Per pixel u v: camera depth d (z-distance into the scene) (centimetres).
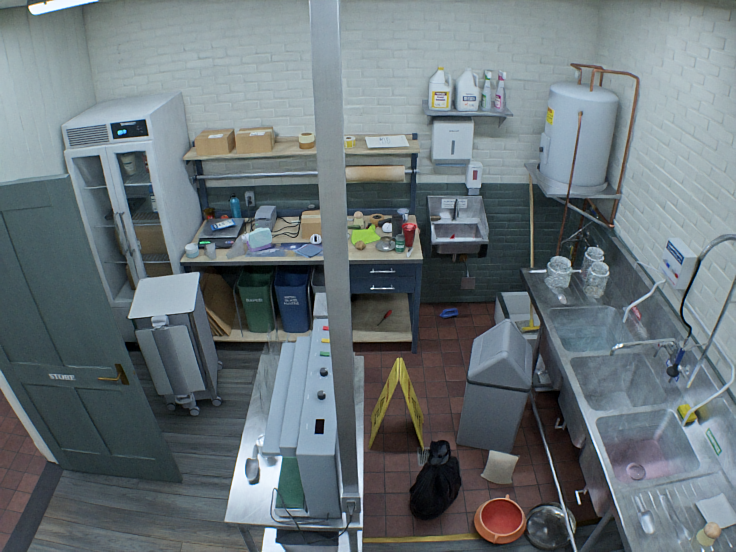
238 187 384.4
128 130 290.6
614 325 285.1
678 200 236.4
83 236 189.3
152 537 248.8
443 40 324.5
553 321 292.4
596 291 301.2
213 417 332.9
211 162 373.1
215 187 384.6
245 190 385.8
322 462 158.2
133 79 334.5
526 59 329.5
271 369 251.6
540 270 322.4
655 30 238.8
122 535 246.9
